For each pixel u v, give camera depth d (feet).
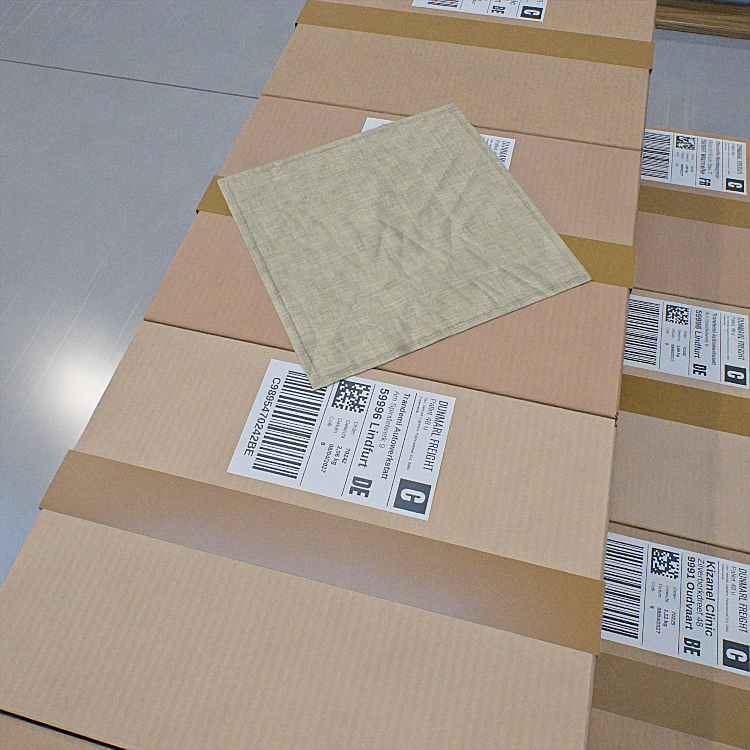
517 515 1.602
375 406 1.759
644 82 2.378
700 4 5.457
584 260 1.983
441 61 2.473
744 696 1.979
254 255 2.028
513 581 1.524
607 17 2.575
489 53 2.487
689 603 2.114
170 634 1.491
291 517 1.616
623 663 2.035
